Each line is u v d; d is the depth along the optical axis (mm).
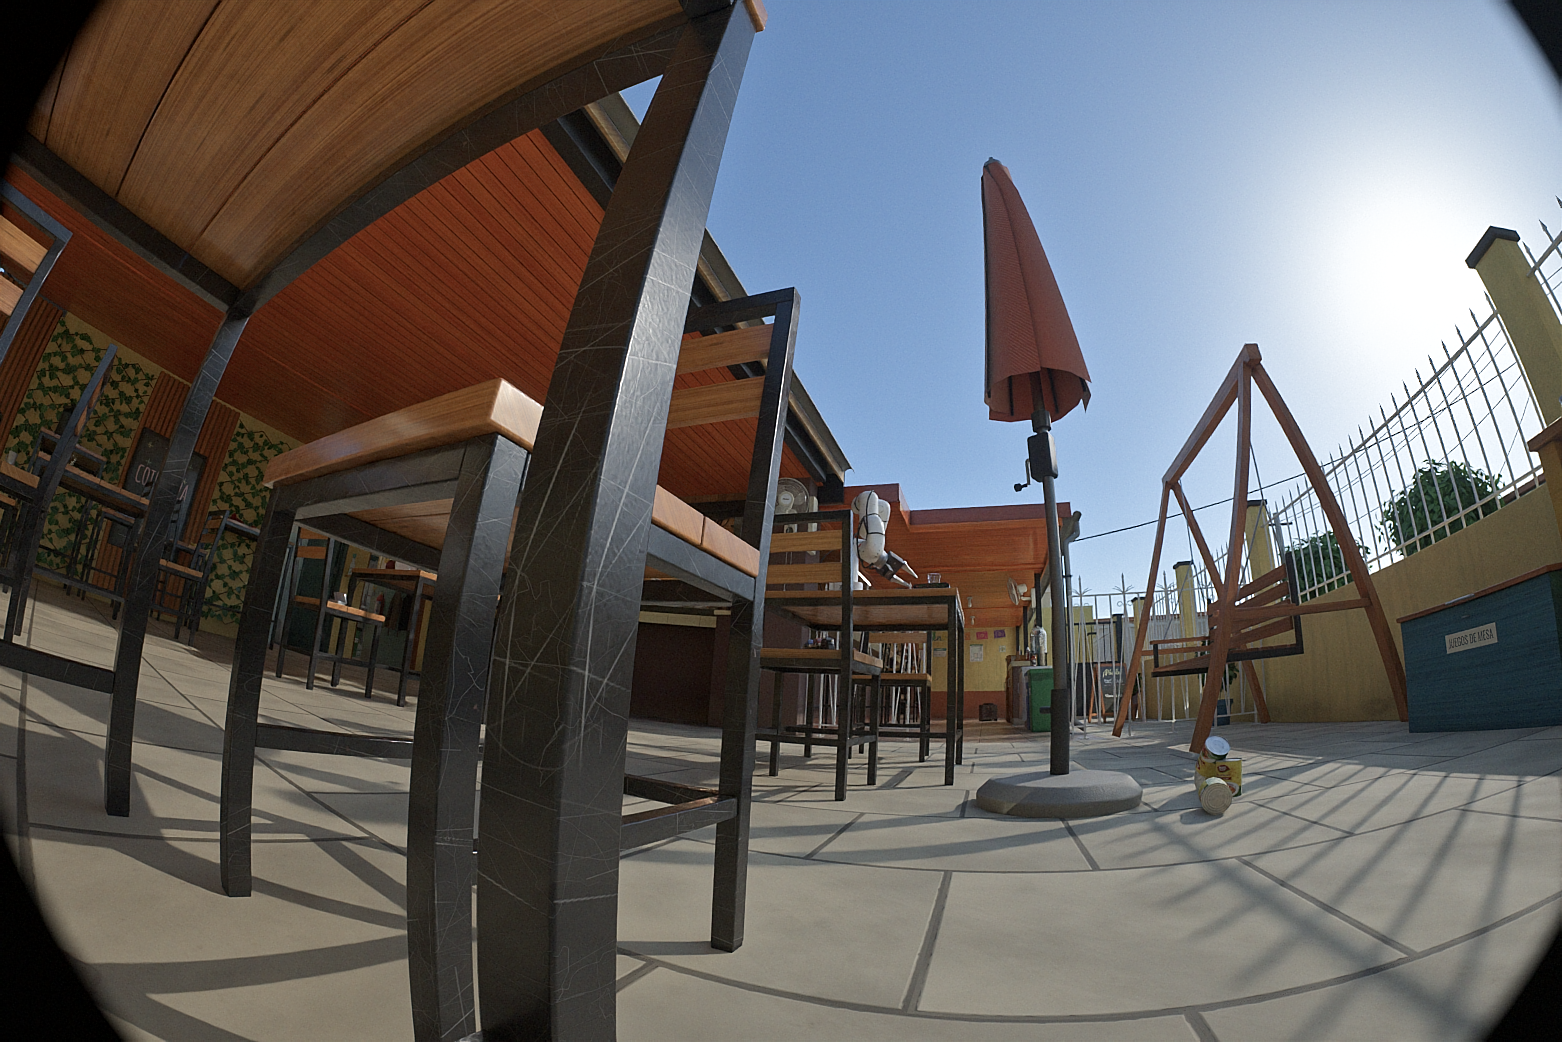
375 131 347
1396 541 9267
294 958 255
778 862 861
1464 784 604
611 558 164
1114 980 382
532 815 130
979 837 1047
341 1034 198
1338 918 357
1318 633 2827
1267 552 3775
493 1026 109
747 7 286
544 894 121
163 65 200
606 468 164
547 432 173
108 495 1563
